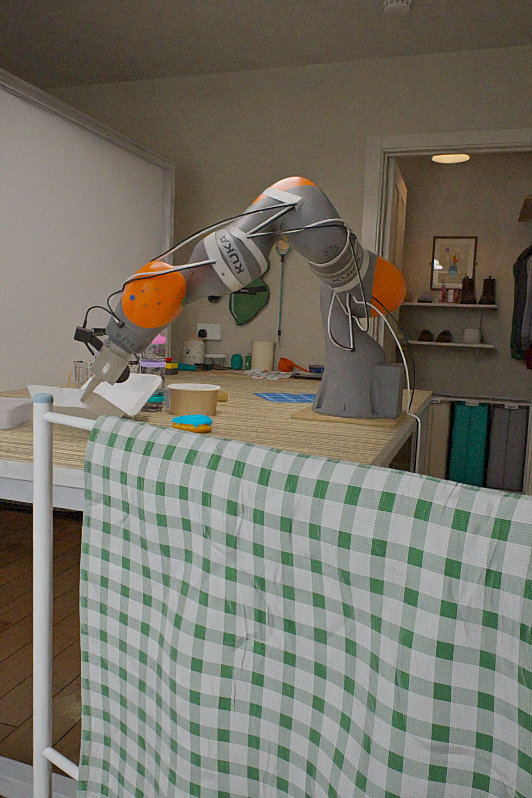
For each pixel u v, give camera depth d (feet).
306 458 1.254
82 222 8.015
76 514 11.286
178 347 12.134
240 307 11.483
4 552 9.728
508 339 14.510
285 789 1.330
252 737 1.348
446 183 14.616
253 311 11.378
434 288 14.871
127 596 1.551
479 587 1.027
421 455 8.956
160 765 1.484
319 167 10.941
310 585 1.249
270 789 1.345
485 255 14.496
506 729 1.029
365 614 1.168
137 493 1.478
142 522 1.480
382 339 11.284
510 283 14.383
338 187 10.869
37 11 9.324
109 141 8.389
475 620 1.038
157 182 9.708
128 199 8.978
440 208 14.711
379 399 5.836
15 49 10.708
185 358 11.515
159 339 5.810
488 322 14.613
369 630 1.166
